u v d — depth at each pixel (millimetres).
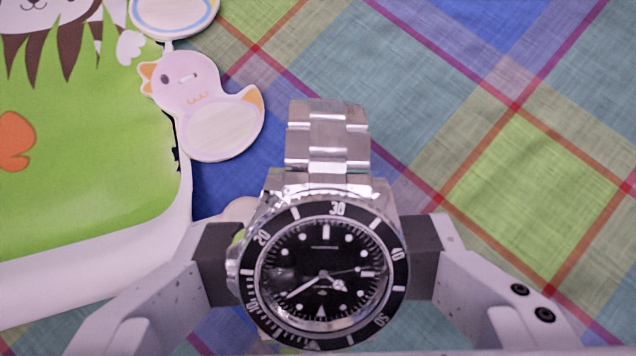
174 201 178
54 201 178
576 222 181
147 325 70
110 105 195
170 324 84
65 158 187
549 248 178
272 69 207
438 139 193
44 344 178
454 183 188
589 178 185
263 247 75
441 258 85
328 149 79
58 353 177
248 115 192
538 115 194
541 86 198
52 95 198
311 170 79
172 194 181
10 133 194
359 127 83
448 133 194
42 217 177
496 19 208
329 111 84
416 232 91
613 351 54
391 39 208
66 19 209
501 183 187
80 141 192
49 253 171
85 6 211
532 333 64
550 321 66
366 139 81
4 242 176
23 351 177
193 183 193
